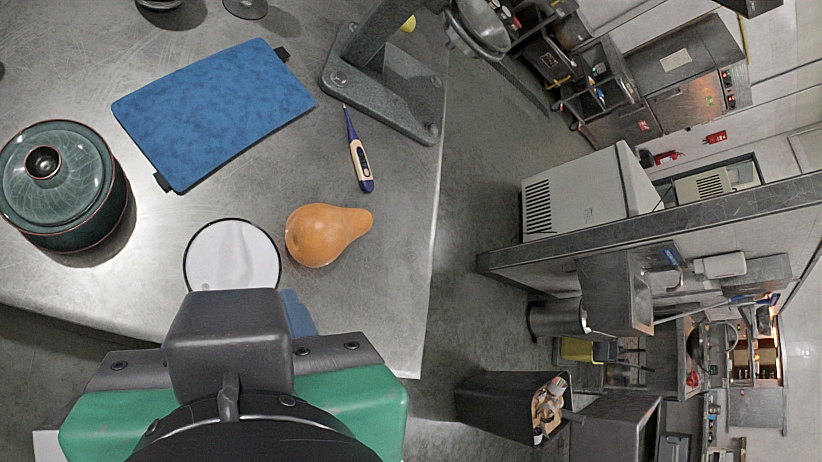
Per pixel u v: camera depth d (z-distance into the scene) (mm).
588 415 1722
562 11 2129
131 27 270
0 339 618
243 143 329
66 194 177
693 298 1844
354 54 414
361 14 487
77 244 216
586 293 1336
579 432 1705
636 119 3027
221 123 305
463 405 1555
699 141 3892
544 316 2010
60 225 181
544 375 1428
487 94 2386
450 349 1665
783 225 778
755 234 883
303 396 66
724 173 941
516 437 1274
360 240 408
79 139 188
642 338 3862
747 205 812
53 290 207
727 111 2487
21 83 199
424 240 471
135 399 55
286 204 359
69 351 743
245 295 76
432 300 1651
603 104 3000
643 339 3891
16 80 196
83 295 223
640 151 4508
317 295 362
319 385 70
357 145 419
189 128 284
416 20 575
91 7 242
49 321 721
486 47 350
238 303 71
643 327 1228
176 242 282
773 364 3444
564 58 2698
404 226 454
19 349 649
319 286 366
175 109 276
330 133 410
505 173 2284
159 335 258
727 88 2242
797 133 2917
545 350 2212
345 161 416
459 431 1604
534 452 1970
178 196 289
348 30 443
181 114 278
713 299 1808
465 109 2153
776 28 1965
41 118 211
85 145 191
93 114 243
